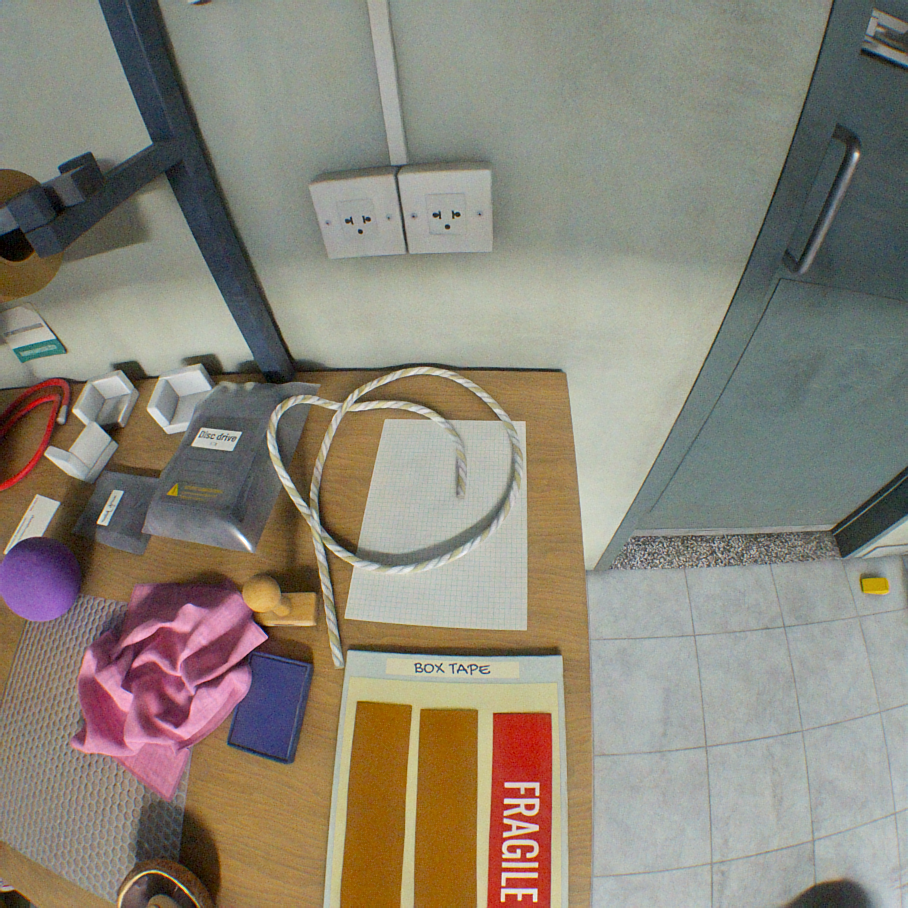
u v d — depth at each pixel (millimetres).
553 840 251
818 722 840
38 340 529
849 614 999
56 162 310
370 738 303
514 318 497
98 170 211
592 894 678
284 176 360
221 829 255
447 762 291
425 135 330
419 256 436
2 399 606
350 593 385
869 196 384
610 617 1085
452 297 478
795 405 715
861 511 1024
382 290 474
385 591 386
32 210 172
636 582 1138
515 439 471
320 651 353
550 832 255
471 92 297
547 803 268
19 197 164
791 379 662
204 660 331
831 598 1038
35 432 540
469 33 257
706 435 812
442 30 255
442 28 254
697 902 630
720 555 1159
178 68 261
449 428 485
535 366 559
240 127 315
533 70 279
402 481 457
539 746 296
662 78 269
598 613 1094
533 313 489
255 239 417
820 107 252
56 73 235
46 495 463
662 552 1181
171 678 328
